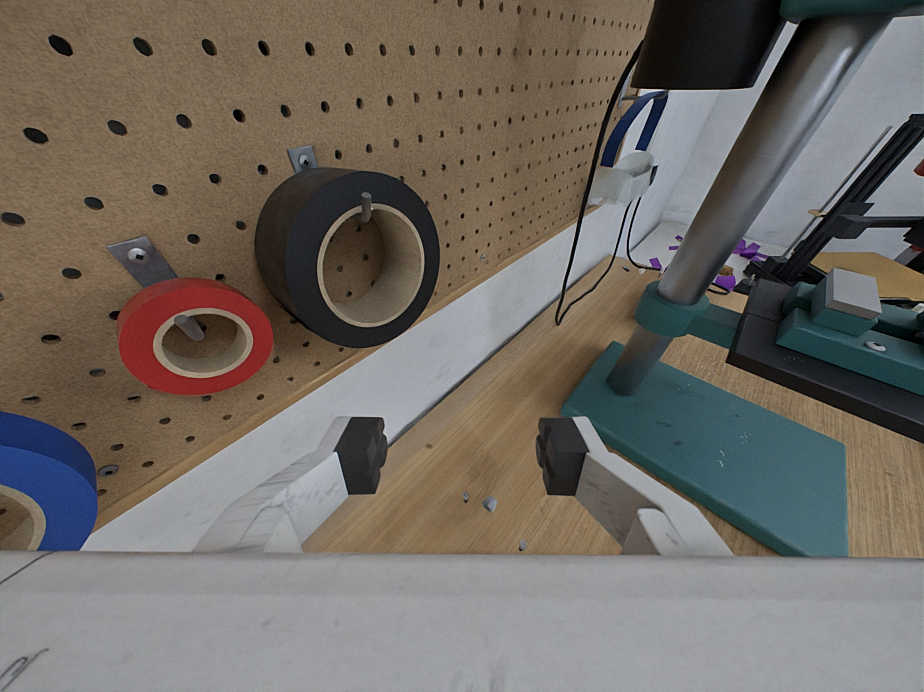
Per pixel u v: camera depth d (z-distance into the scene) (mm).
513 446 428
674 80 227
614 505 73
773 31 203
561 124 374
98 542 214
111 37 117
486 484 390
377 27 181
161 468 208
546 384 509
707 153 1089
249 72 150
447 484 391
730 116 1005
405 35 195
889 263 800
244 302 159
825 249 1018
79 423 175
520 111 308
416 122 229
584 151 453
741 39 203
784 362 252
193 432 213
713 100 985
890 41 757
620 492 70
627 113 418
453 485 390
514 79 282
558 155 407
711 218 273
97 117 123
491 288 467
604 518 77
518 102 300
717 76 217
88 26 113
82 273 140
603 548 336
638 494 66
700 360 543
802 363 251
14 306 130
